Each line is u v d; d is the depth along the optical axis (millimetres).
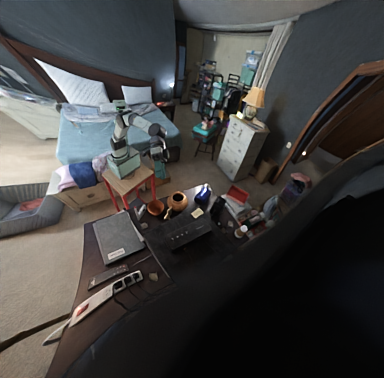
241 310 162
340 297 65
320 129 3184
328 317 72
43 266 1406
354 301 61
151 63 2903
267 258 76
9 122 2819
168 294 56
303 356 152
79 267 1409
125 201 1240
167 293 56
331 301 68
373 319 59
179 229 818
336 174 173
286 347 165
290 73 2023
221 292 60
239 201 1995
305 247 308
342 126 5242
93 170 1788
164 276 731
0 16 2247
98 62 2575
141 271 718
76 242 1552
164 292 56
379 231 257
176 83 5473
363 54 1598
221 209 1024
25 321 1228
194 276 65
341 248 256
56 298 1282
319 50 1787
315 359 146
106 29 2452
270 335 187
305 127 2059
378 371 129
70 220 1707
